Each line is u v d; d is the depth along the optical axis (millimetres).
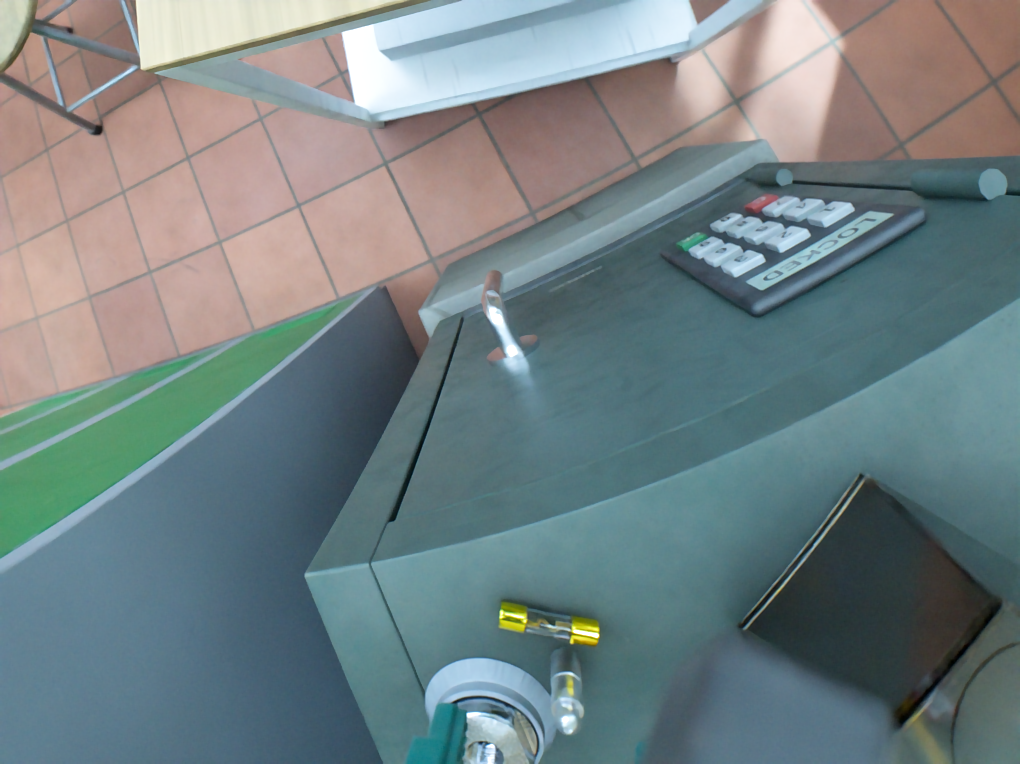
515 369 356
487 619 171
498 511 196
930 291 152
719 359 216
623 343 300
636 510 160
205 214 1211
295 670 319
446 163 999
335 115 793
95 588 258
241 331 1107
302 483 466
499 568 176
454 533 195
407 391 422
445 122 1018
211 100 1270
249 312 1110
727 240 336
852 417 133
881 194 255
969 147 575
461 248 950
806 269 225
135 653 247
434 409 365
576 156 892
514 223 917
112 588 266
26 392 1330
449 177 991
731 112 781
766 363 188
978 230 159
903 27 661
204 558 329
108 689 222
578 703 128
